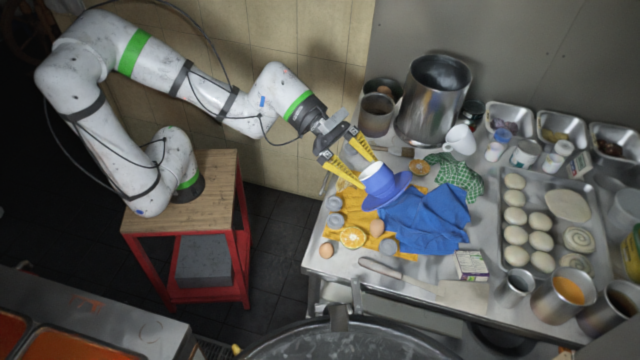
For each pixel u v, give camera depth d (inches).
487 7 51.76
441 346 37.65
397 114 60.60
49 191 92.22
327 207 48.37
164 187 47.20
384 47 59.88
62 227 86.33
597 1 47.81
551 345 54.97
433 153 54.41
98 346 39.75
